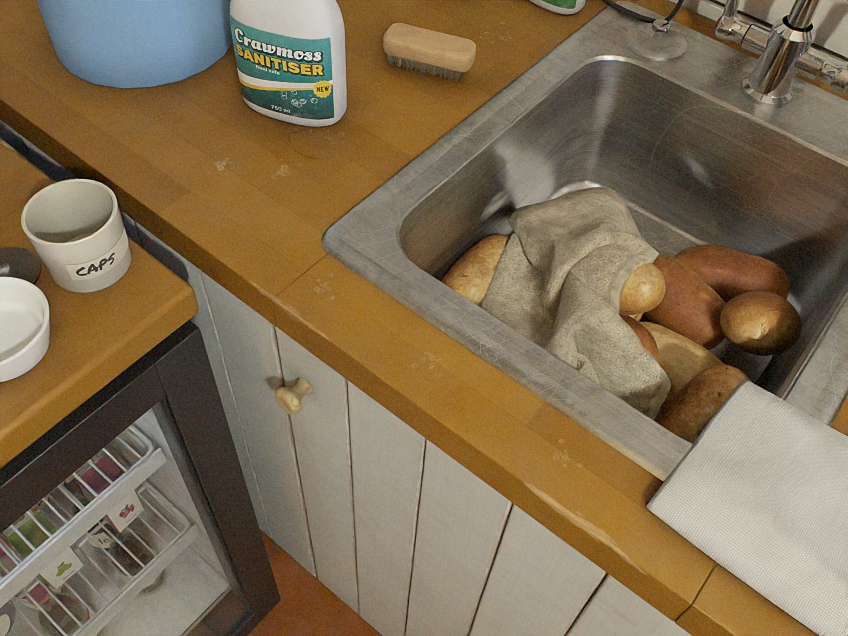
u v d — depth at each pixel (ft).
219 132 2.497
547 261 2.620
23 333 1.979
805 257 2.823
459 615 3.046
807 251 2.806
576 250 2.427
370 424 2.430
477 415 1.928
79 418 2.052
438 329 2.077
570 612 2.332
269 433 3.177
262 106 2.511
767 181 2.755
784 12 2.841
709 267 2.766
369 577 3.557
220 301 2.614
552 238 2.546
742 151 2.752
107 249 2.020
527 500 1.871
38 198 2.035
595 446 1.891
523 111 2.619
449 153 2.475
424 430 2.001
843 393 1.999
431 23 2.908
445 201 2.479
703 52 2.868
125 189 2.330
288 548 4.273
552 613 2.427
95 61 2.530
